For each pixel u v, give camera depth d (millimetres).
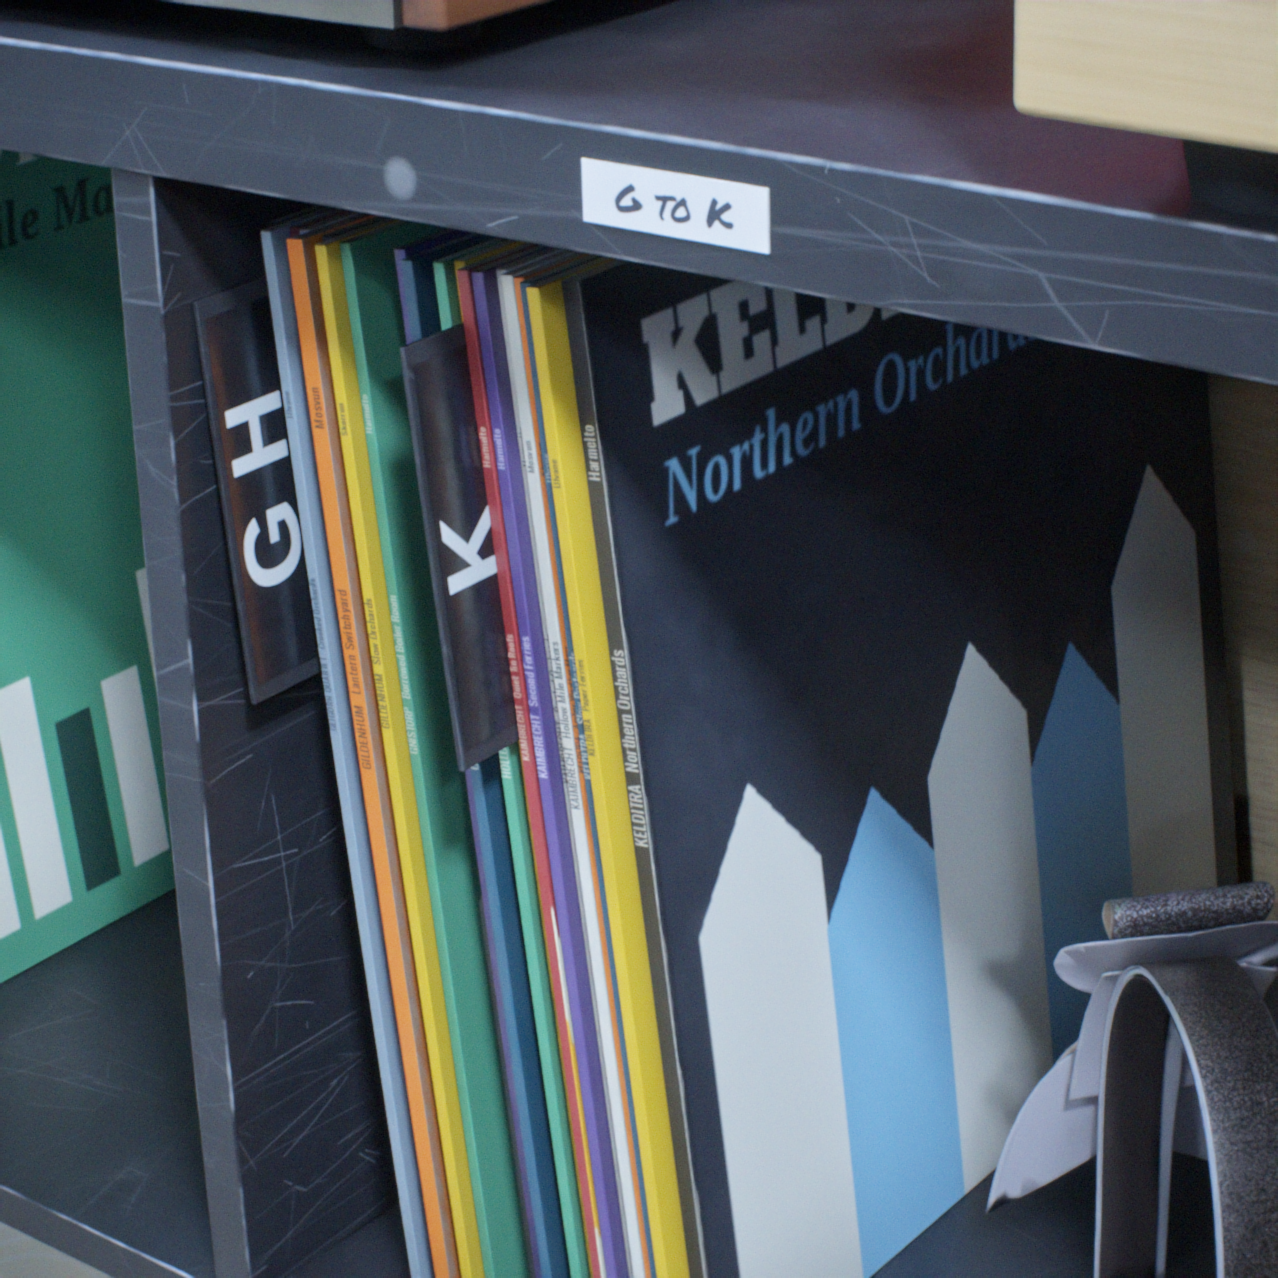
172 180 787
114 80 773
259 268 821
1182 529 1018
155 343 800
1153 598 1007
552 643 798
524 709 808
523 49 757
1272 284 594
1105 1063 876
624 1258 862
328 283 798
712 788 825
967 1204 949
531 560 797
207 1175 904
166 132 768
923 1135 930
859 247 651
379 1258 932
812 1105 880
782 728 848
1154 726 1017
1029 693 951
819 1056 880
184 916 870
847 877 881
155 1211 959
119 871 1134
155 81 764
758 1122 860
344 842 901
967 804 929
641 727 798
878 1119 909
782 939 859
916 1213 932
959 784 924
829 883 874
